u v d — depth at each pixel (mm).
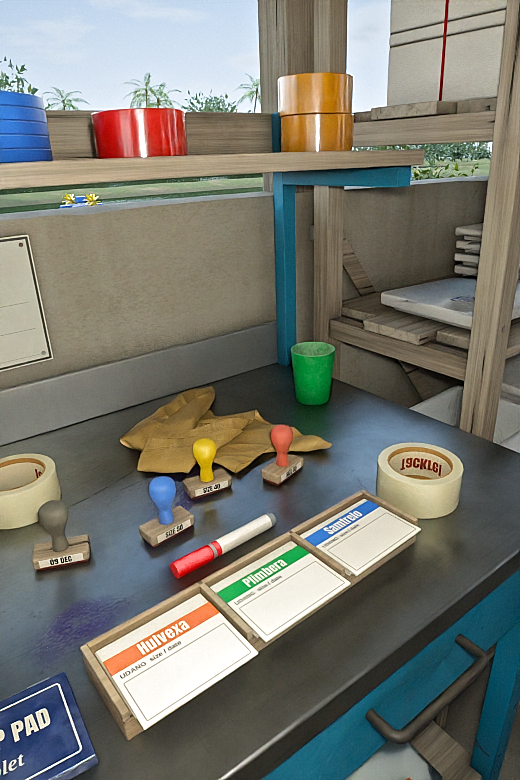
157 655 442
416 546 598
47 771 368
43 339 862
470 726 1270
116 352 957
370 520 598
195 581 561
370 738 559
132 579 566
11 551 613
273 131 966
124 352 966
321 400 944
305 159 648
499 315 836
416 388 1514
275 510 670
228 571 531
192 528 642
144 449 775
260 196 1042
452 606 522
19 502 642
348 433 848
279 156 624
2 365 835
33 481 661
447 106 836
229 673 426
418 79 901
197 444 684
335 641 484
